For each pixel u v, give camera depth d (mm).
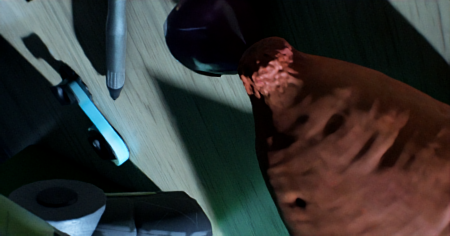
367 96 170
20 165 595
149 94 372
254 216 372
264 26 256
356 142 165
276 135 175
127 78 380
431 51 203
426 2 193
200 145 365
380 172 164
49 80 483
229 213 396
